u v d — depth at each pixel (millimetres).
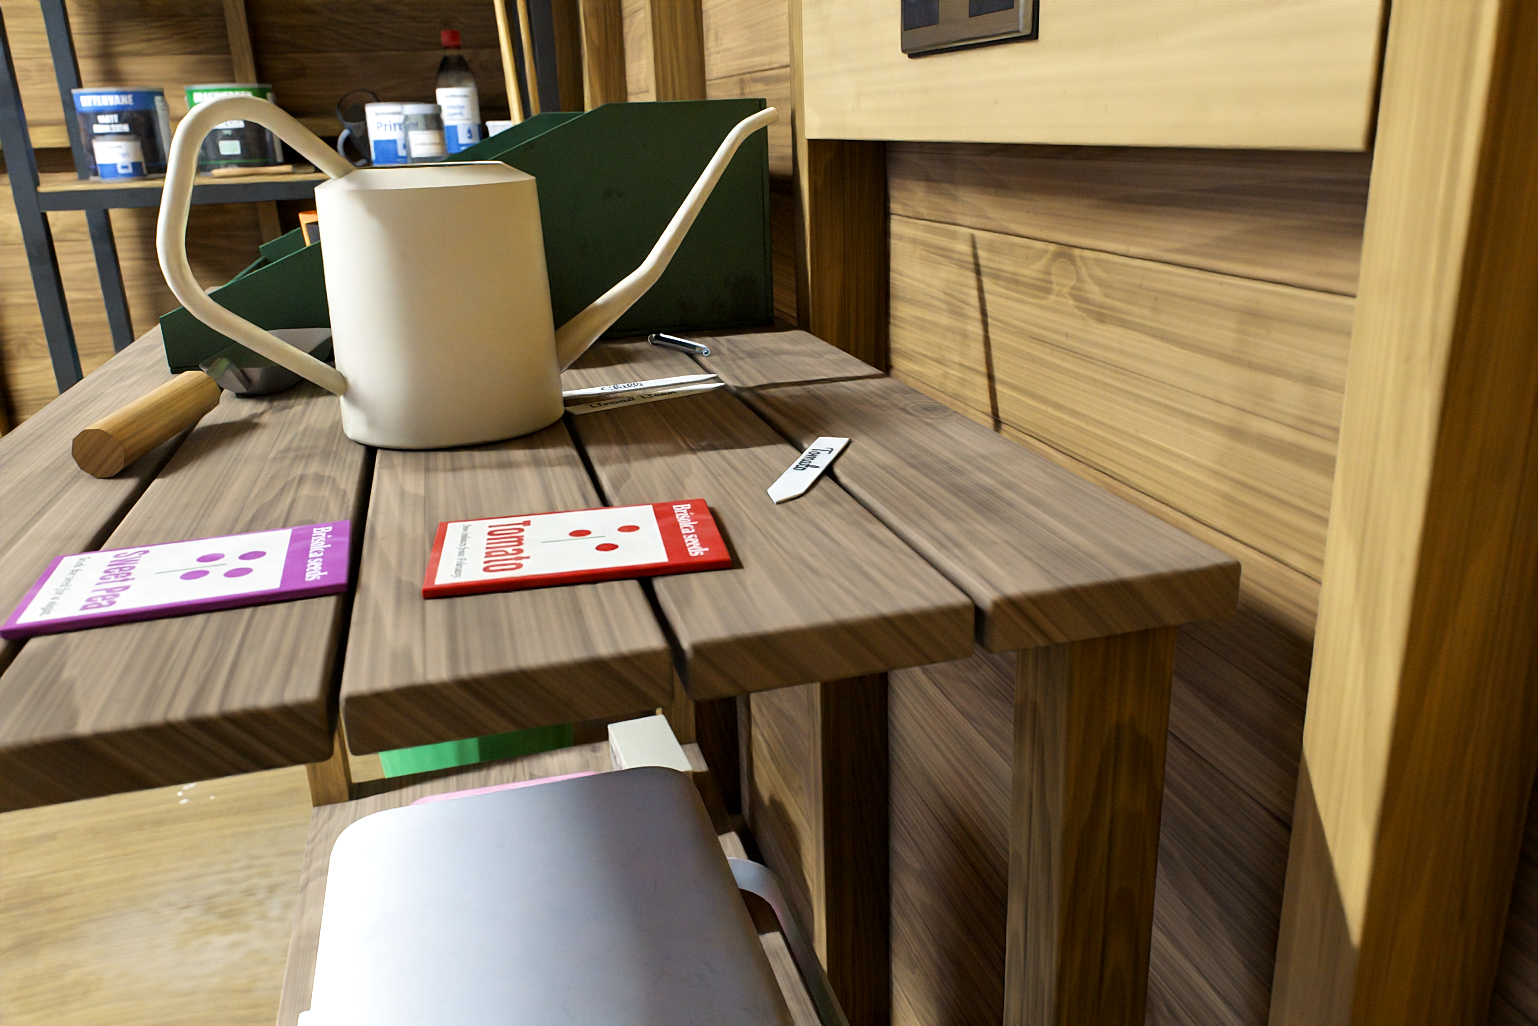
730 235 898
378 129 2226
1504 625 366
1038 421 698
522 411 616
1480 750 379
